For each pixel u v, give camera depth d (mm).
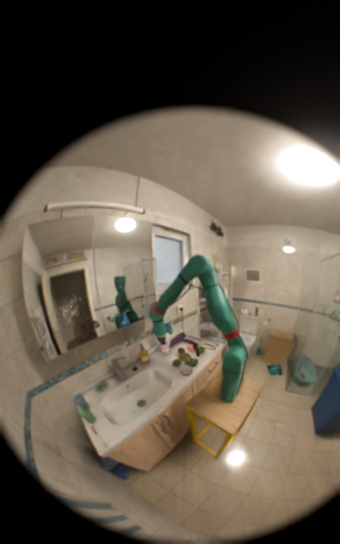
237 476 524
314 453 407
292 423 894
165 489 422
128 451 411
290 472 362
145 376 877
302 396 1195
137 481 448
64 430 363
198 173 538
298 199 554
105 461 459
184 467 668
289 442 692
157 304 567
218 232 1591
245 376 1820
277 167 260
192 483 502
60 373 444
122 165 273
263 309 2103
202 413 544
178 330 1361
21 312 207
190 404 601
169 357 1022
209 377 1099
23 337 227
